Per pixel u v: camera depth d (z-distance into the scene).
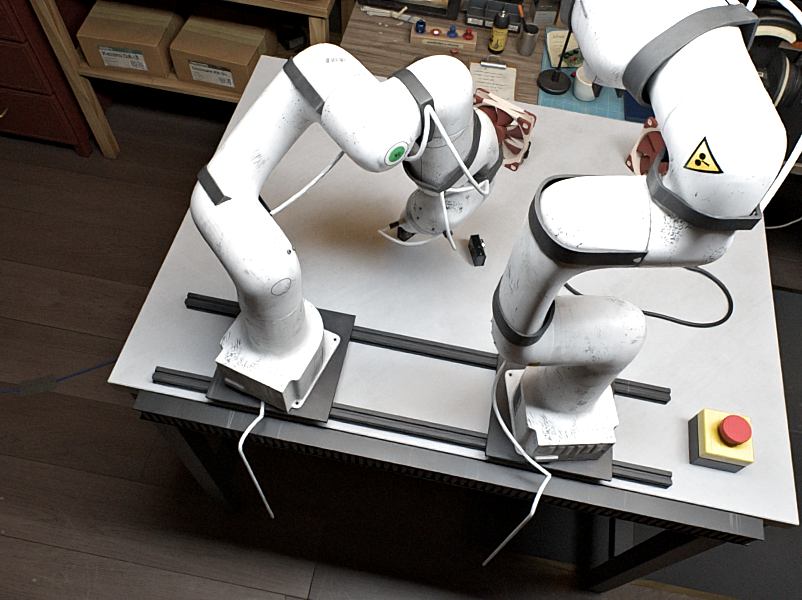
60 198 2.175
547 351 0.707
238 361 0.882
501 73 1.519
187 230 1.110
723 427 0.903
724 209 0.502
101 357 1.895
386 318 1.047
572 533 1.725
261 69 1.323
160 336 1.005
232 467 1.552
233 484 1.594
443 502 1.745
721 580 1.688
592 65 0.567
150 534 1.657
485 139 0.825
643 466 0.927
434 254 1.117
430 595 1.626
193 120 2.393
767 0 1.522
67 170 2.237
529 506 1.754
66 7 1.986
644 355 1.042
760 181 0.484
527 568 1.673
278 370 0.879
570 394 0.819
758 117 0.467
